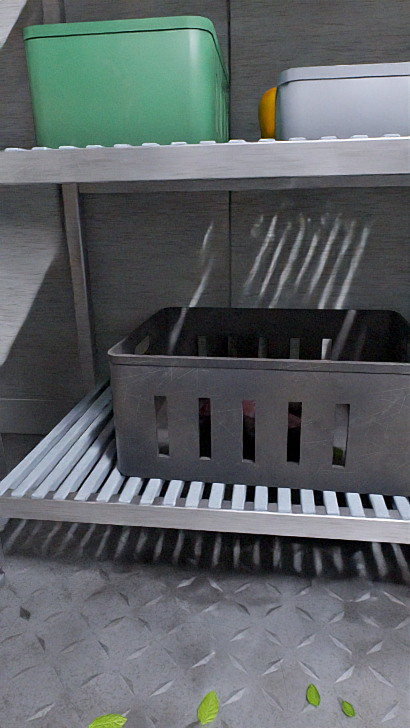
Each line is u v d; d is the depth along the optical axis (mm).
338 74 484
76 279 965
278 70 853
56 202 973
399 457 583
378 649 579
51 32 500
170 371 596
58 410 1114
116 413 632
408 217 900
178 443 626
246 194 923
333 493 609
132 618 629
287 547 753
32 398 1119
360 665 559
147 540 774
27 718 508
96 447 738
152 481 644
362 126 497
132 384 610
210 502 596
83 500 610
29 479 654
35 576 704
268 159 458
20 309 1054
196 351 894
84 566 722
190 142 519
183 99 507
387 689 531
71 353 1072
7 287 1042
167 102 510
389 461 587
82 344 1006
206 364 585
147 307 1017
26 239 1004
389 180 847
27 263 1020
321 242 933
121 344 653
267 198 920
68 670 560
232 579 691
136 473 650
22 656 579
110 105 517
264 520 582
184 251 971
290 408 792
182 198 940
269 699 522
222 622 620
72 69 510
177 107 510
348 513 575
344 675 547
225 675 551
